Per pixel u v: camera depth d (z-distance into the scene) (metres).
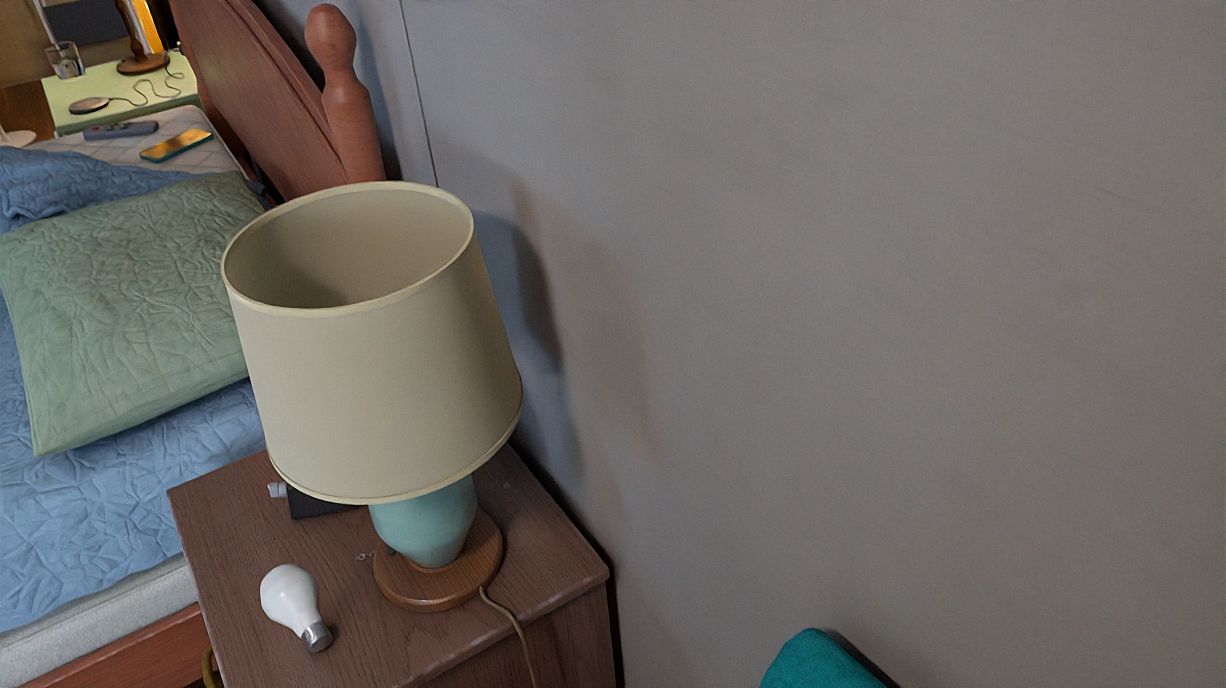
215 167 1.907
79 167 1.891
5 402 1.295
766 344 0.576
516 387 0.842
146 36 2.647
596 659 1.090
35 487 1.151
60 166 1.889
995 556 0.464
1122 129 0.320
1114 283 0.346
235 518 1.074
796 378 0.561
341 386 0.699
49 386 1.152
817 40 0.434
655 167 0.612
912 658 0.568
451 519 0.903
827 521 0.594
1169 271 0.325
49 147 2.049
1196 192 0.306
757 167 0.514
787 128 0.478
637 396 0.788
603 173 0.683
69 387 1.146
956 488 0.470
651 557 0.914
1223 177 0.297
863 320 0.484
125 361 1.170
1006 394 0.415
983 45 0.356
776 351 0.569
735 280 0.579
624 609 1.063
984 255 0.396
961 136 0.382
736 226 0.555
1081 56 0.323
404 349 0.698
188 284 1.271
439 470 0.766
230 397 1.274
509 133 0.814
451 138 0.958
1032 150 0.355
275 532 1.052
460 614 0.944
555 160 0.749
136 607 1.284
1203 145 0.298
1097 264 0.349
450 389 0.740
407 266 0.897
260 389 0.742
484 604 0.952
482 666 0.965
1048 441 0.404
